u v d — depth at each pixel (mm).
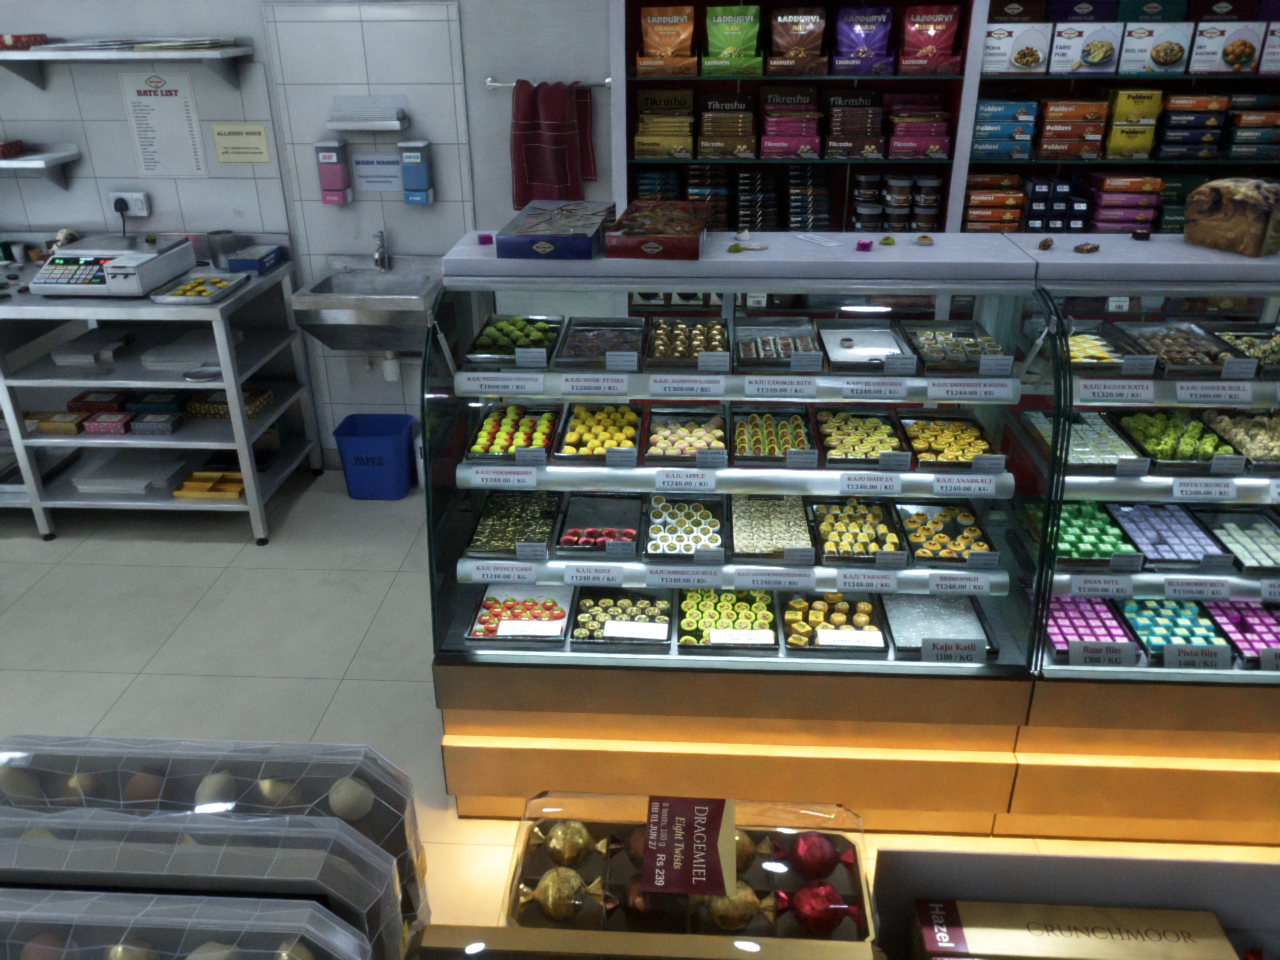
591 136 3503
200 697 2824
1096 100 3244
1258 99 3215
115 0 3442
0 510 3866
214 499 3584
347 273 3714
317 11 3417
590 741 2227
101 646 3049
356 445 3808
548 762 2224
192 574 3427
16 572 3447
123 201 3687
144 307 3222
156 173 3680
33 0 3456
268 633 3106
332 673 2920
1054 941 586
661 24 3185
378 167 3628
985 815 2311
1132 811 2195
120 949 477
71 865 517
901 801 2218
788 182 3440
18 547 3604
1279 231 2098
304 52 3476
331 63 3486
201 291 3355
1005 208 3335
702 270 2129
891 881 615
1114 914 603
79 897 519
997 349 2108
